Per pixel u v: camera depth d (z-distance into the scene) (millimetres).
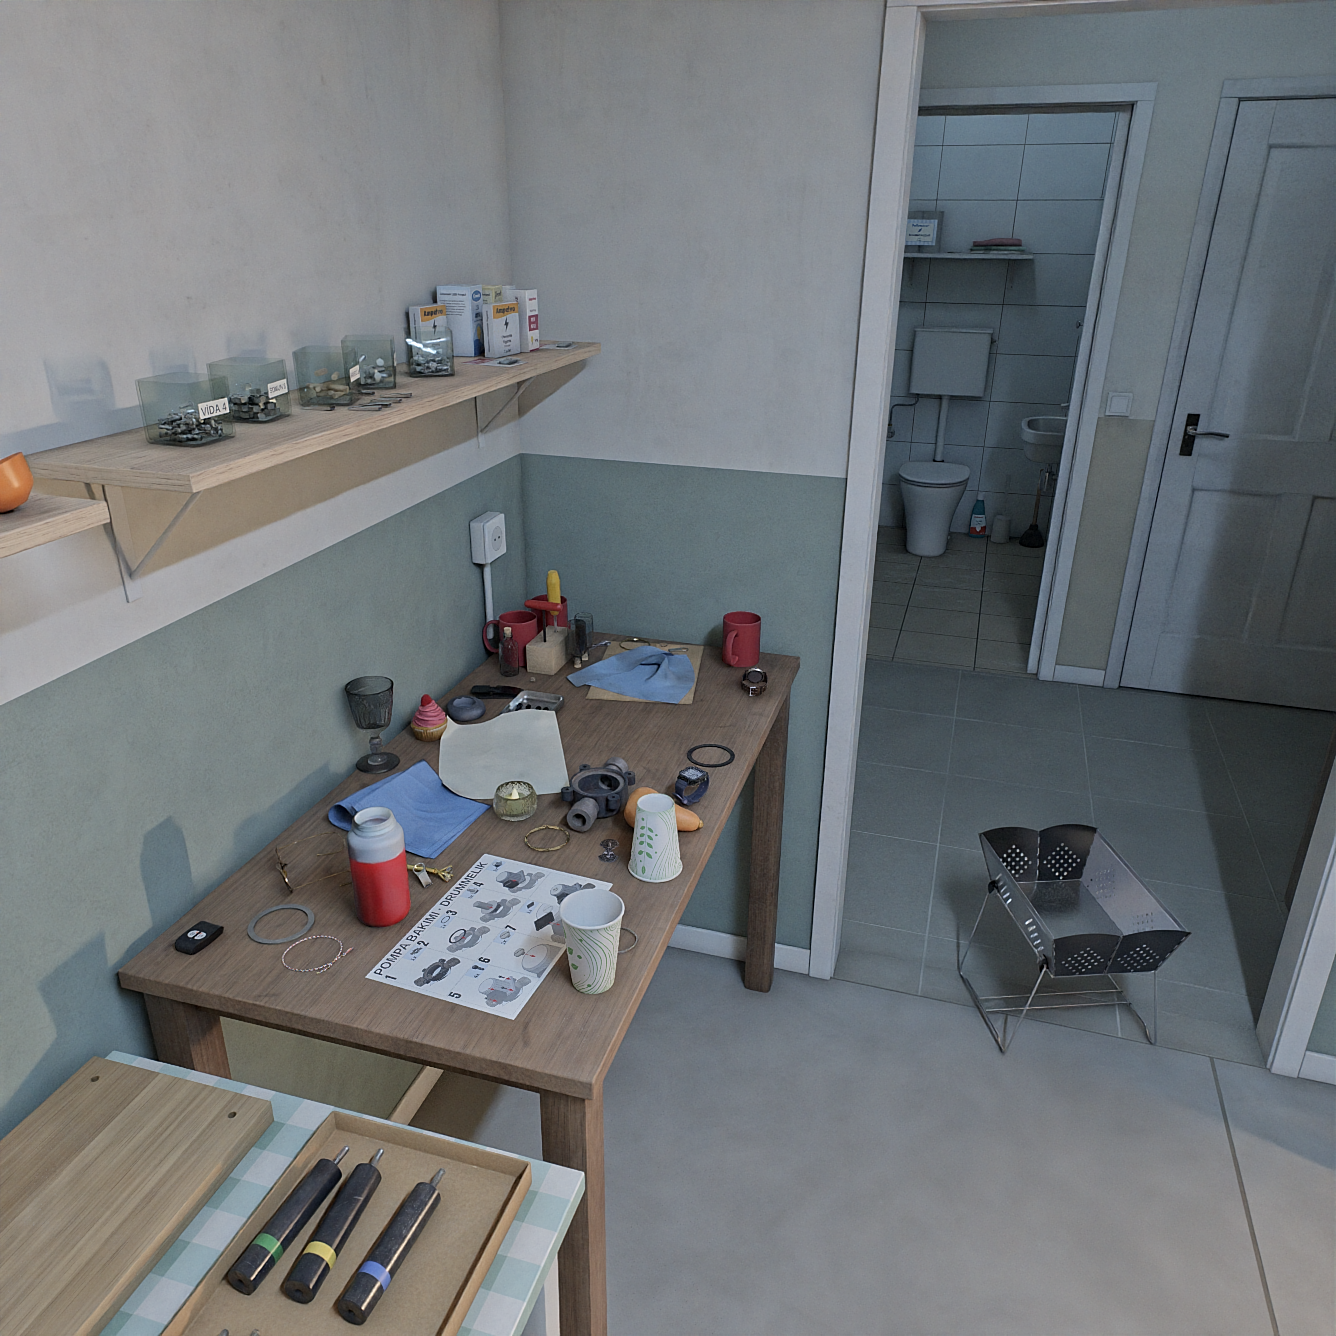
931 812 3371
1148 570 4056
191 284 1352
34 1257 1073
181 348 1349
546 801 1741
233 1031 1627
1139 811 3390
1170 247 3637
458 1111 2251
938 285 5790
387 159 1730
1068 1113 2265
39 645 1200
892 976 2654
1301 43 3339
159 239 1294
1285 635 4012
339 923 1444
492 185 2080
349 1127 1241
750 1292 1888
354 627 1803
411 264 1835
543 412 2300
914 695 4174
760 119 1959
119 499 1277
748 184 2007
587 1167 1267
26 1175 1160
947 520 5738
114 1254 1075
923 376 5861
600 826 1673
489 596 2254
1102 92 3518
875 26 1853
